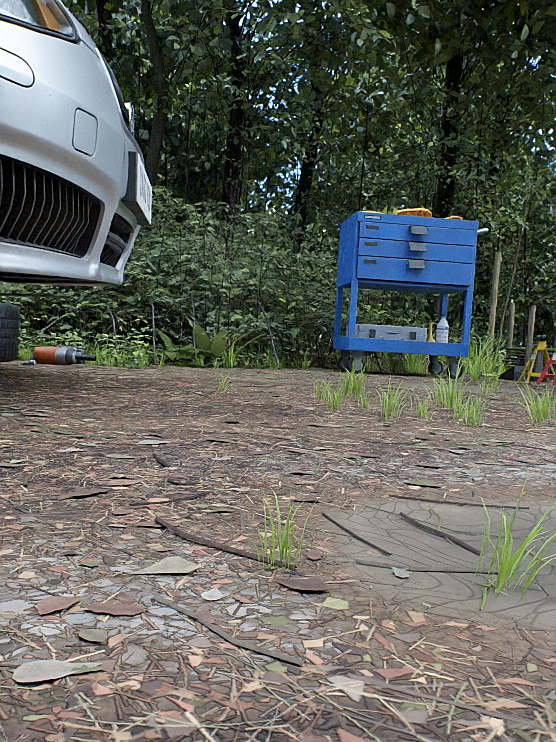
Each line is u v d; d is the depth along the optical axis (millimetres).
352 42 4792
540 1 5188
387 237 4024
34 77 1248
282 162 6692
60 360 3131
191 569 483
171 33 6279
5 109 1208
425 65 6051
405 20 5532
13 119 1223
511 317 5680
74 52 1394
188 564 500
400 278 4046
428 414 1771
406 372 4701
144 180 1888
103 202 1584
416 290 4375
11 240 1354
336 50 5687
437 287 4090
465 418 1594
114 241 1844
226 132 5980
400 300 7047
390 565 521
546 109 6074
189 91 6520
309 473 876
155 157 5479
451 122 6280
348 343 4049
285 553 498
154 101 5993
